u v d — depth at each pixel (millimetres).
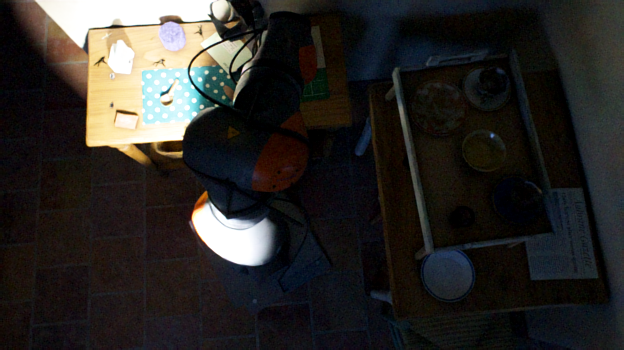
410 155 1303
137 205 2262
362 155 2331
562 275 1463
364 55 2048
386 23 1798
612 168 1419
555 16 1651
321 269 2188
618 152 1388
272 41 998
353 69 2179
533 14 1792
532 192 1240
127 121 1545
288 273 1526
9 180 2285
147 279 2183
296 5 1629
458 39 1976
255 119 789
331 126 1570
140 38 1634
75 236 2225
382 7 1687
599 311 1536
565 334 1746
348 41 1912
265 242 1134
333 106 1582
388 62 2137
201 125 778
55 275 2184
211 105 1577
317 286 2182
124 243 2220
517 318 2100
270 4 1610
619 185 1395
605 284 1495
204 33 1641
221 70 1607
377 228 2247
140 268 2194
